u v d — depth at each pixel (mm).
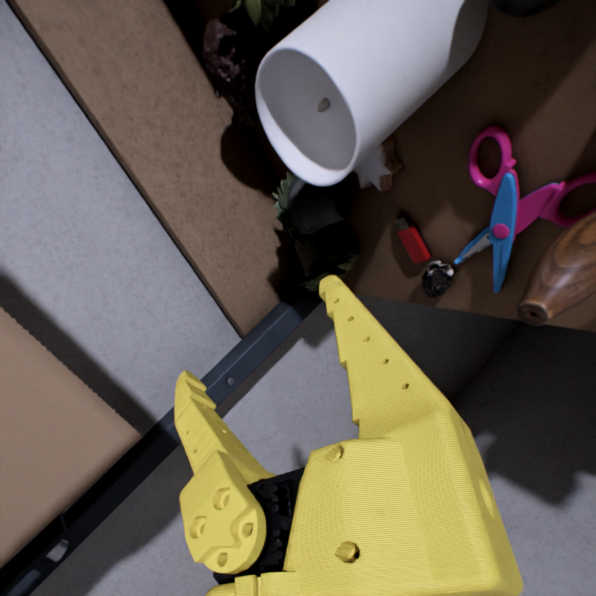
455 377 888
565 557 626
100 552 576
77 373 481
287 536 97
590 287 163
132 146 408
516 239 328
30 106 382
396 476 85
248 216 495
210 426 140
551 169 274
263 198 497
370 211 420
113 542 581
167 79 405
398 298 490
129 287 480
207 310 540
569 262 162
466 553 73
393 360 104
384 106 223
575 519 651
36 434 196
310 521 86
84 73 371
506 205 300
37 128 390
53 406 195
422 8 215
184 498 116
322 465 90
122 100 392
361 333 114
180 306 519
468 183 323
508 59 248
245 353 518
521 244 328
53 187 411
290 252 541
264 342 527
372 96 215
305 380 668
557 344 864
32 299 433
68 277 444
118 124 396
